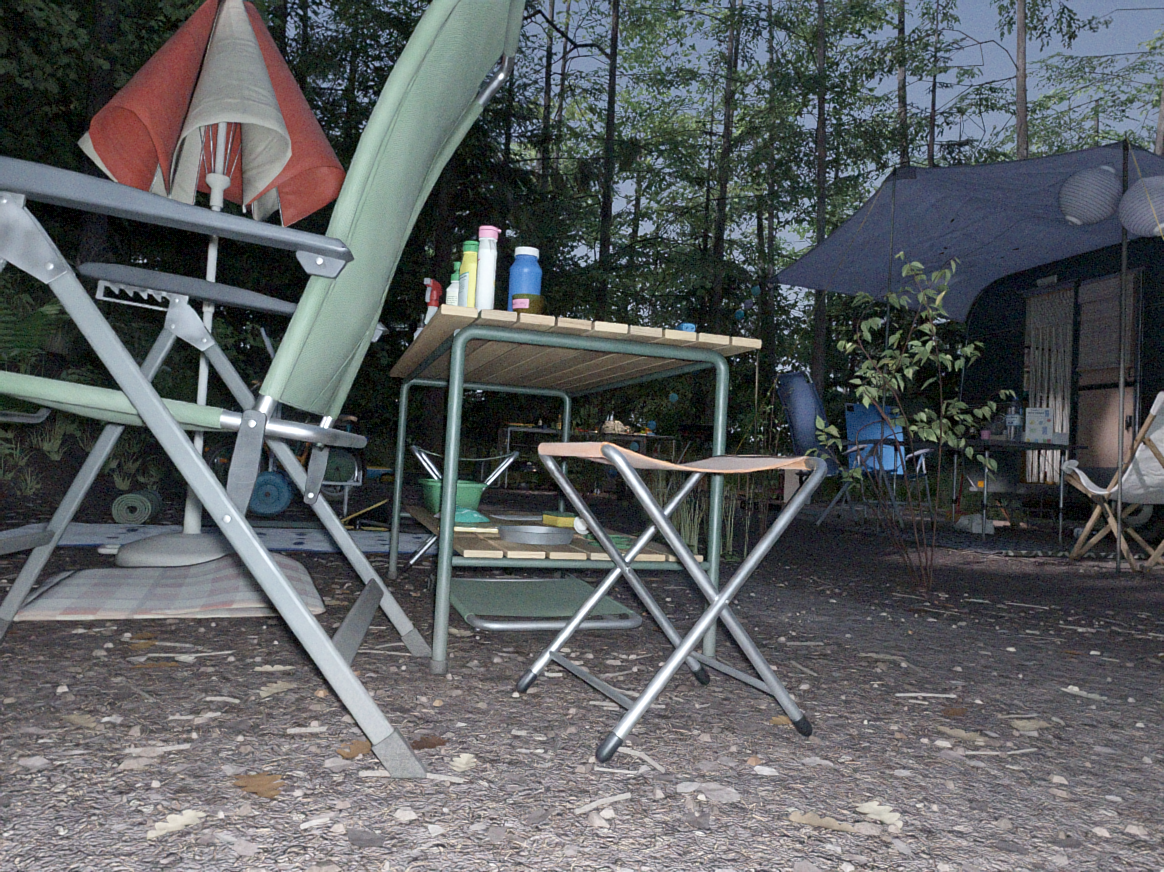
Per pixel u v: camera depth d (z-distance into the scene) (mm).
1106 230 6147
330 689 1247
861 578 3017
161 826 768
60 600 1680
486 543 1520
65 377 4529
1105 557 4592
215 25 2442
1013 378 7560
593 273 13240
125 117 2344
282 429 970
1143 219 3717
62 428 4715
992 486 7715
